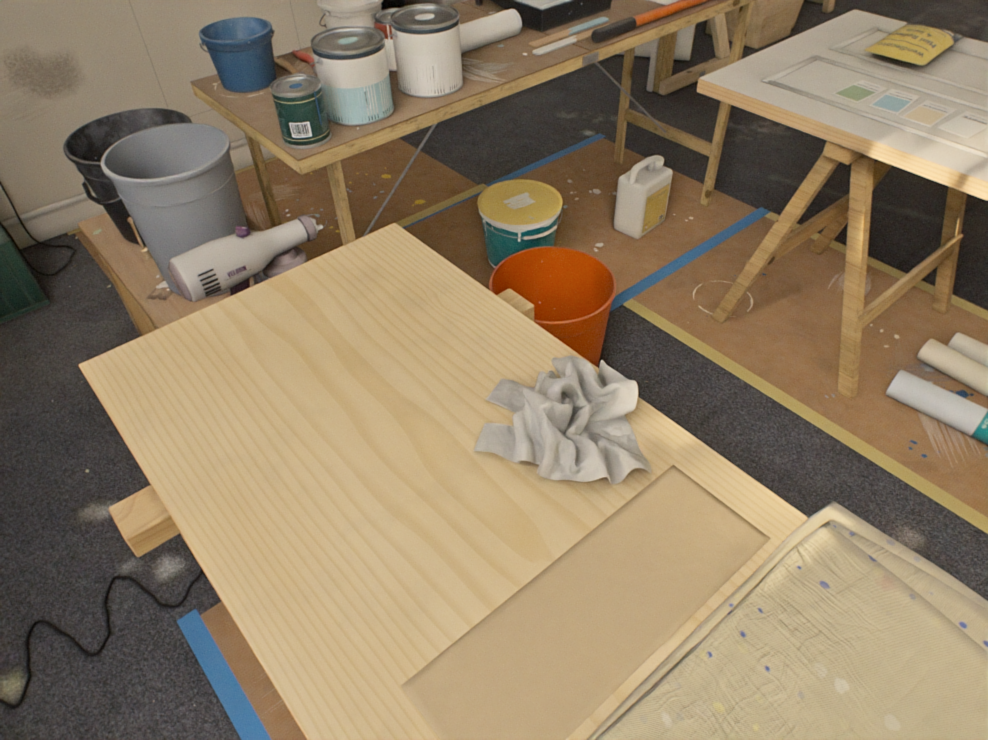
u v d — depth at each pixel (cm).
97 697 147.4
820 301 234.5
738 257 253.3
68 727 143.3
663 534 85.5
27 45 238.1
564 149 314.8
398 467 93.9
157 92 272.4
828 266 248.2
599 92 357.9
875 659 73.5
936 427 194.3
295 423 100.0
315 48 148.5
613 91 358.3
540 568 82.7
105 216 179.8
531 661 74.8
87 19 245.3
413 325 114.7
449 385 104.7
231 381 106.4
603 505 88.8
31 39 238.0
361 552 84.8
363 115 156.3
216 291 130.9
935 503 176.7
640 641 76.1
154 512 93.9
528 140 322.2
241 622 78.8
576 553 84.0
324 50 147.2
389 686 73.3
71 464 192.4
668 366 214.2
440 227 272.0
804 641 75.0
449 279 123.3
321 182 299.1
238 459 95.5
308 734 70.2
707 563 82.6
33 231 268.0
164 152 151.3
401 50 161.8
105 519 179.3
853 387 200.3
